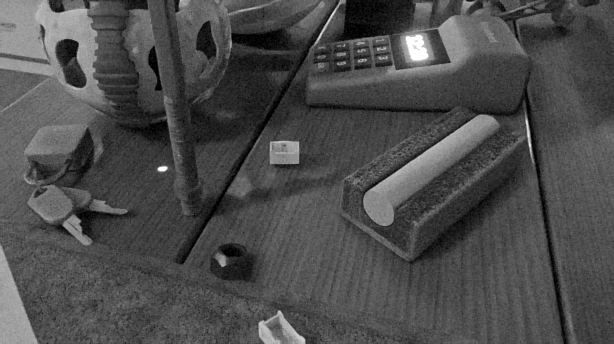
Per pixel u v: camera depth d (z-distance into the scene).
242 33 0.487
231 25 0.470
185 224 0.304
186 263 0.281
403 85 0.394
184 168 0.287
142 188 0.328
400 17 0.513
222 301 0.255
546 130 0.394
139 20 0.309
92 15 0.302
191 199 0.297
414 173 0.296
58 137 0.344
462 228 0.308
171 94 0.259
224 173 0.342
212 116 0.398
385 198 0.280
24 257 0.275
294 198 0.325
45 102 0.407
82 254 0.277
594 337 0.250
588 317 0.259
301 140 0.376
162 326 0.243
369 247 0.293
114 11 0.302
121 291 0.258
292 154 0.341
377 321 0.249
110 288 0.260
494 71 0.384
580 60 0.494
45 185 0.317
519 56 0.379
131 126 0.359
